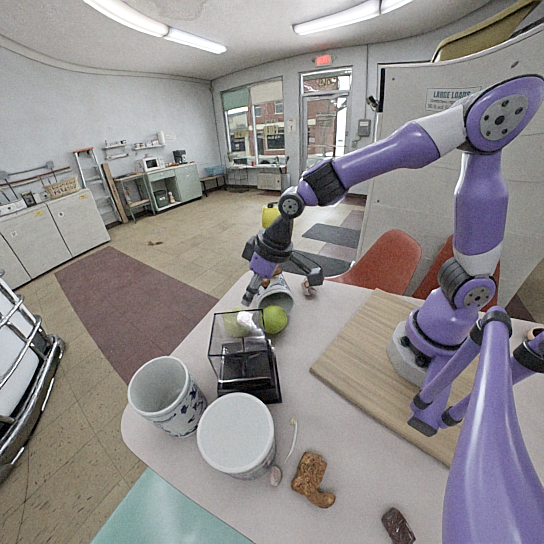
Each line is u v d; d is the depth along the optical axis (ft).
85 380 3.580
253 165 16.865
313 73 11.272
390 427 0.942
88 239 9.116
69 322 5.061
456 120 0.512
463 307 0.834
